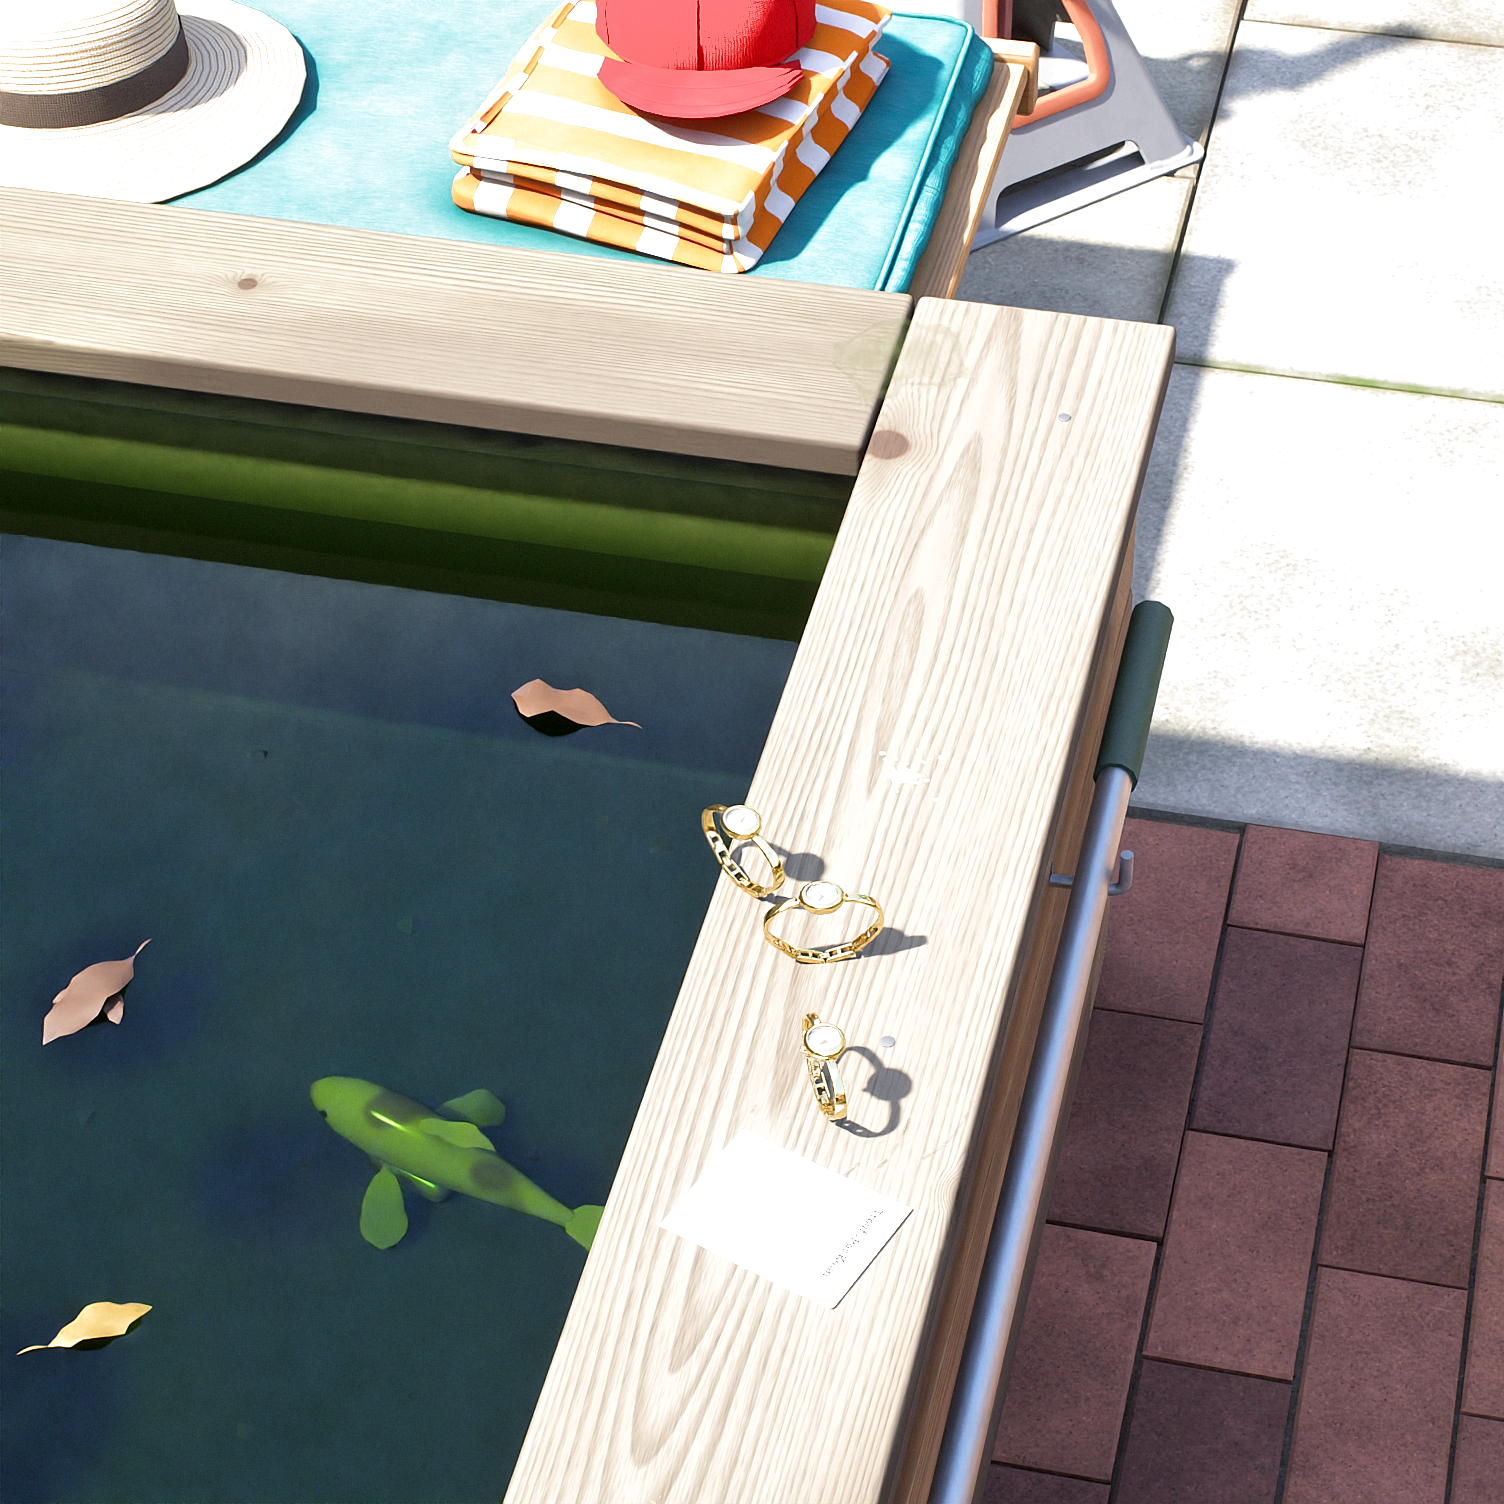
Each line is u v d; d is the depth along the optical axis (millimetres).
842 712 2088
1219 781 2866
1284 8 3732
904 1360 1740
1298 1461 2380
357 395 2339
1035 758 2056
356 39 3087
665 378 2329
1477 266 3385
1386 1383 2426
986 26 3384
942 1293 1950
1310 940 2735
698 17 2845
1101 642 2153
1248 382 3255
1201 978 2708
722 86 2847
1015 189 3492
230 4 3117
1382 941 2733
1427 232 3427
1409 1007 2681
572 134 2852
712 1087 1873
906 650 2127
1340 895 2769
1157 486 3145
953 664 2118
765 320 2375
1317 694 2941
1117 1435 2399
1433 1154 2575
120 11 2912
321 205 2903
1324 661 2971
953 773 2048
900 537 2206
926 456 2265
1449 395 3242
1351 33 3693
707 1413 1719
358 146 2965
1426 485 3141
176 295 2406
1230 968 2714
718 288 2403
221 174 2928
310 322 2381
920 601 2160
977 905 1969
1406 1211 2536
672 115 2811
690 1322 1759
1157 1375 2433
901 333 2366
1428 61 3652
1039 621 2145
